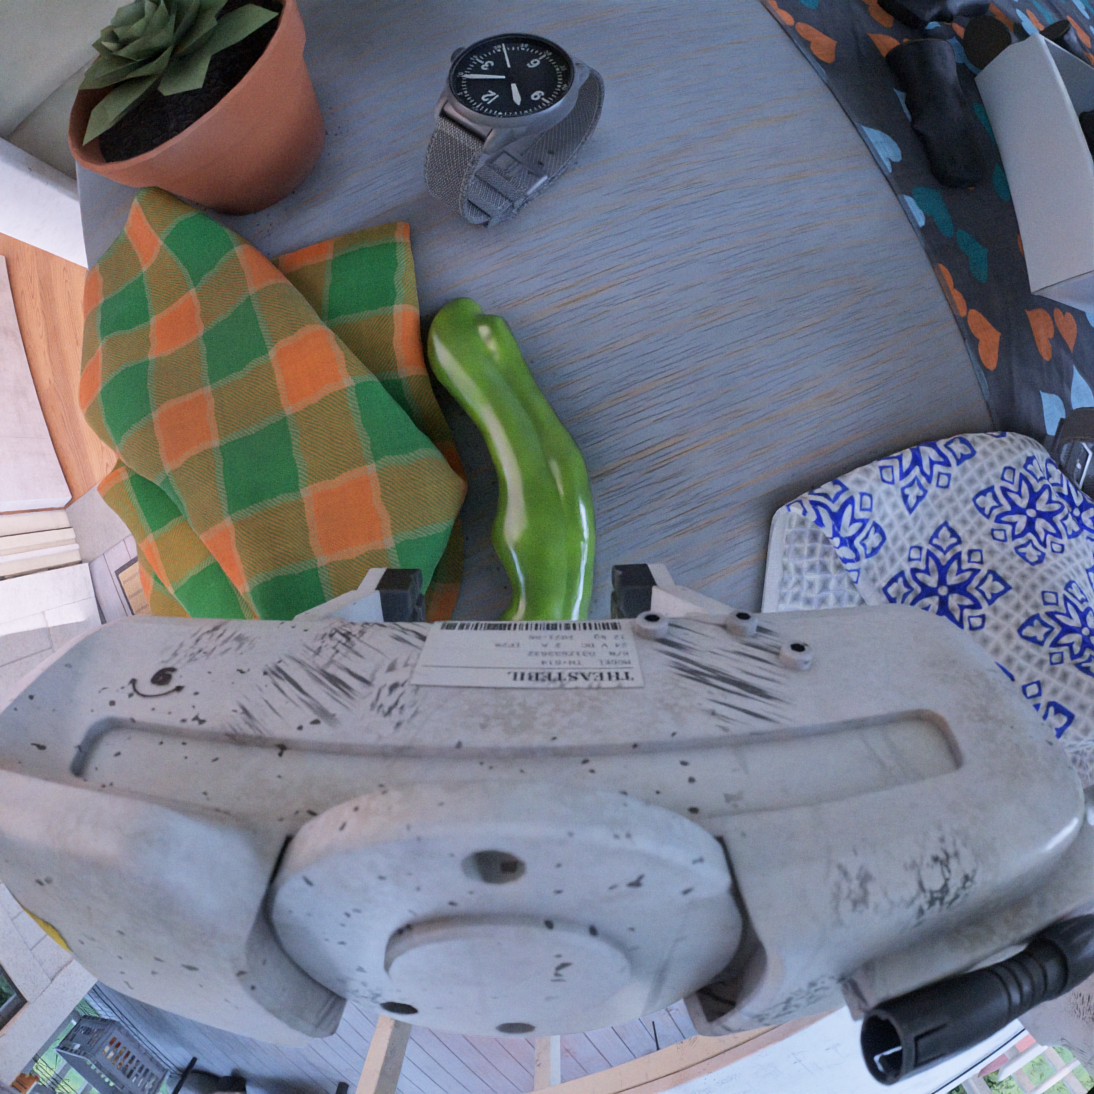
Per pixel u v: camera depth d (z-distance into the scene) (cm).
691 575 22.1
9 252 103.4
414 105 20.0
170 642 9.7
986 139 19.2
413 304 19.9
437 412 20.7
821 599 21.8
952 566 20.6
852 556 20.9
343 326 20.1
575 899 5.1
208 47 12.0
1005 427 21.0
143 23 9.3
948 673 8.4
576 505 18.6
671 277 20.8
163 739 7.4
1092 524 19.3
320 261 20.3
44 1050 94.8
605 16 19.3
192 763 7.1
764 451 21.5
